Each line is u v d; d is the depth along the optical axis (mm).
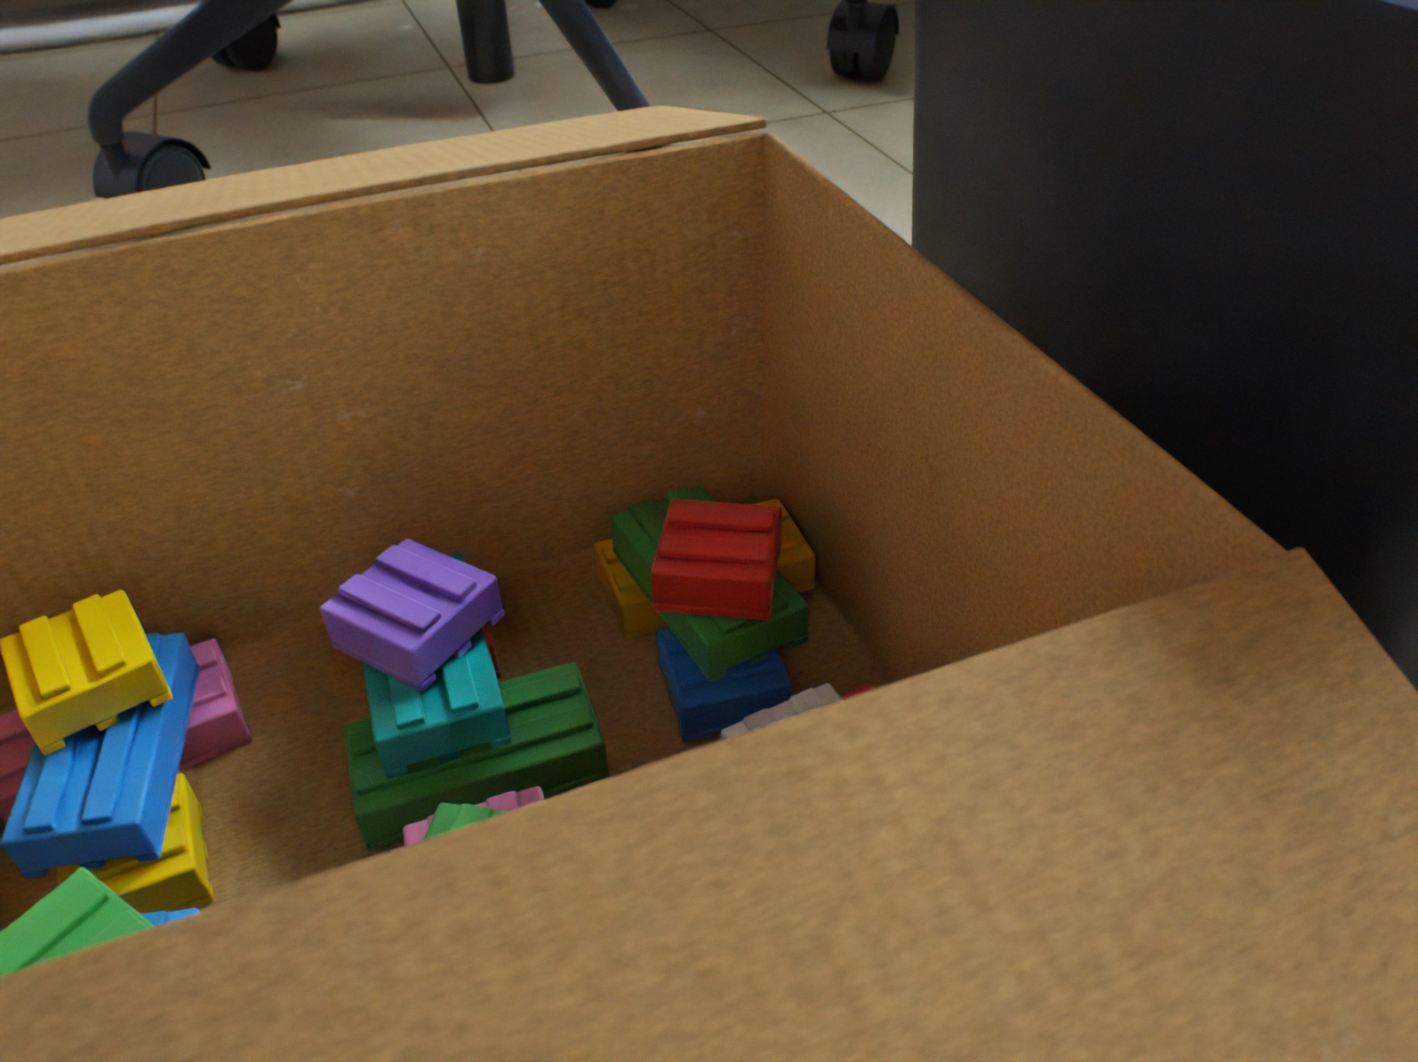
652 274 478
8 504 429
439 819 346
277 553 489
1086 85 351
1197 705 219
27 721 384
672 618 467
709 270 487
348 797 443
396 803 414
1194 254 333
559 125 543
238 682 492
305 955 178
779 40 1225
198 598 488
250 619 504
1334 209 282
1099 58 341
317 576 504
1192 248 333
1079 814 203
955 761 207
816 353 466
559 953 182
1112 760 210
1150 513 288
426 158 475
